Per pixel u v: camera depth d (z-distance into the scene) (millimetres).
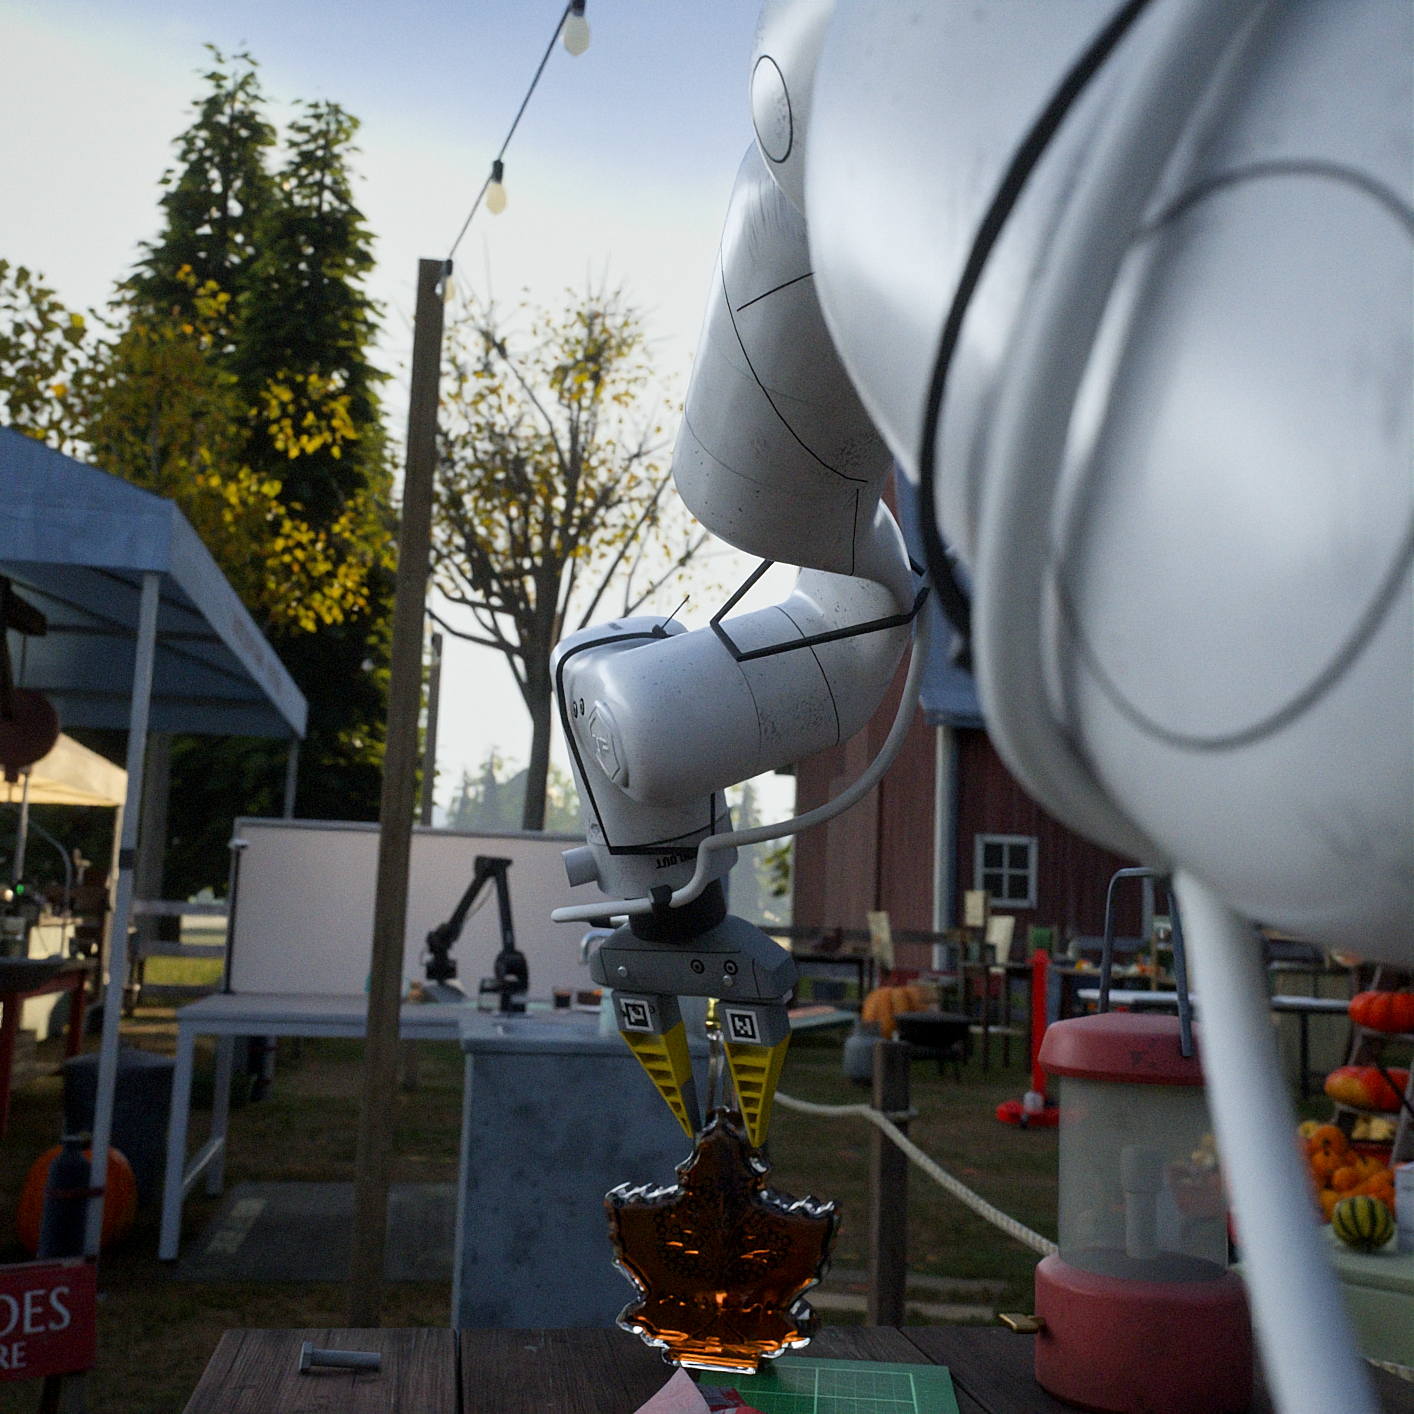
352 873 6180
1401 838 131
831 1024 14086
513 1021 3352
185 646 8638
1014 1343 931
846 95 231
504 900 5262
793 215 510
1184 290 151
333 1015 4964
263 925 6094
